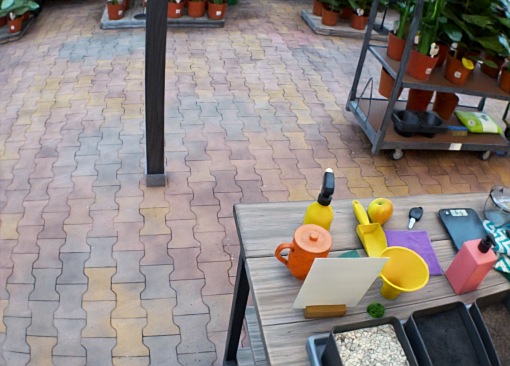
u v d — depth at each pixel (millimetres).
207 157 2814
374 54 2864
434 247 1159
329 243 964
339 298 931
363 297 1009
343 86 3811
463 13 2476
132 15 4361
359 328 836
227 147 2918
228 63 3855
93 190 2463
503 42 2414
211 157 2819
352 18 4773
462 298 1031
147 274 2089
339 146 3096
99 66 3587
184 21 4350
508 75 2743
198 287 2075
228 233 2358
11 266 1973
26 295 1870
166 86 3427
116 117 3031
